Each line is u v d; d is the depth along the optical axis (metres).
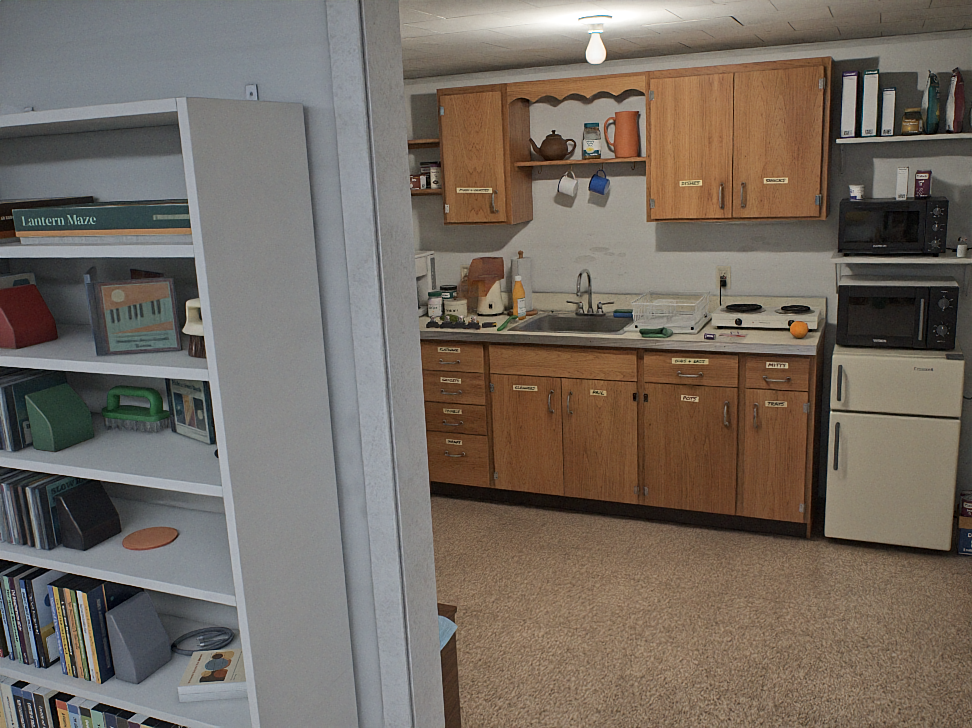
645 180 4.462
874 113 3.786
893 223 3.964
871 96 3.776
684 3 2.760
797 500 3.903
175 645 1.792
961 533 3.748
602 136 4.499
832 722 2.728
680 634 3.270
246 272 1.408
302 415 1.565
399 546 1.677
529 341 4.220
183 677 1.640
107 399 1.752
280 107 1.465
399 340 1.624
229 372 1.382
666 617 3.394
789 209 3.913
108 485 1.925
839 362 3.739
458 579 3.786
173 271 1.715
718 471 4.019
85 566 1.589
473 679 3.053
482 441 4.480
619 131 4.282
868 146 4.021
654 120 4.061
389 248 1.574
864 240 4.051
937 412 3.628
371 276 1.553
